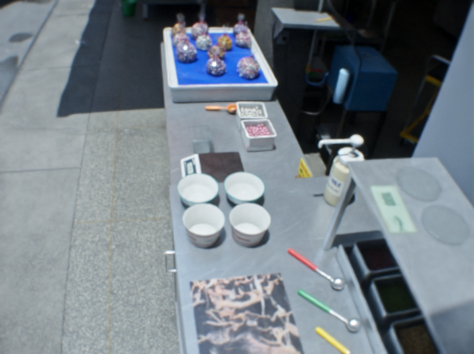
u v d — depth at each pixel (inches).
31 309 71.90
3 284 74.91
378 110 96.46
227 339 37.64
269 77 85.66
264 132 72.31
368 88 91.37
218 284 42.18
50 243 84.01
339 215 42.75
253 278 43.12
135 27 172.56
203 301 40.51
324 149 117.33
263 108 76.94
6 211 89.08
